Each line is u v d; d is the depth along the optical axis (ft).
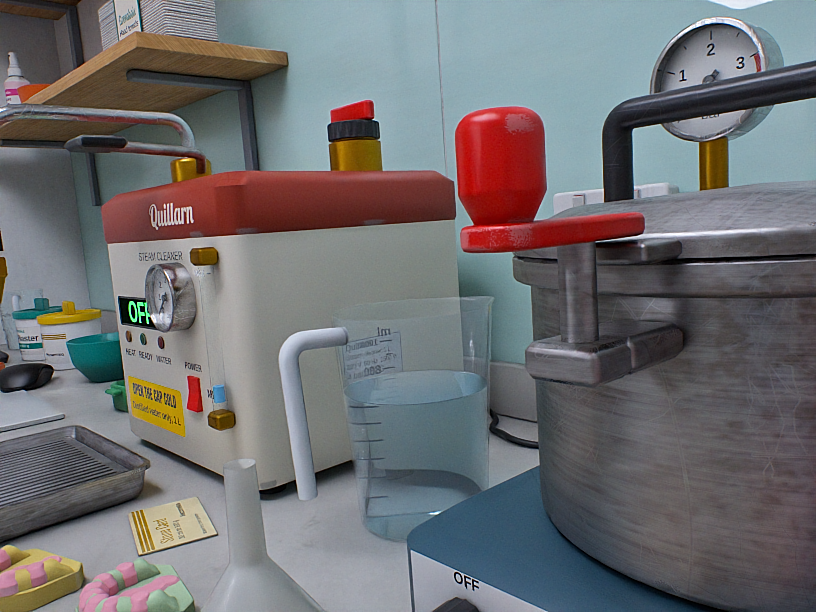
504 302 2.484
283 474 1.868
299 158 3.303
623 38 2.018
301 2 3.123
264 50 3.169
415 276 2.165
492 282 2.513
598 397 0.877
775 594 0.764
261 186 1.775
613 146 0.994
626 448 0.850
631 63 2.010
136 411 2.387
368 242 2.031
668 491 0.815
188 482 2.060
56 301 5.666
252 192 1.759
